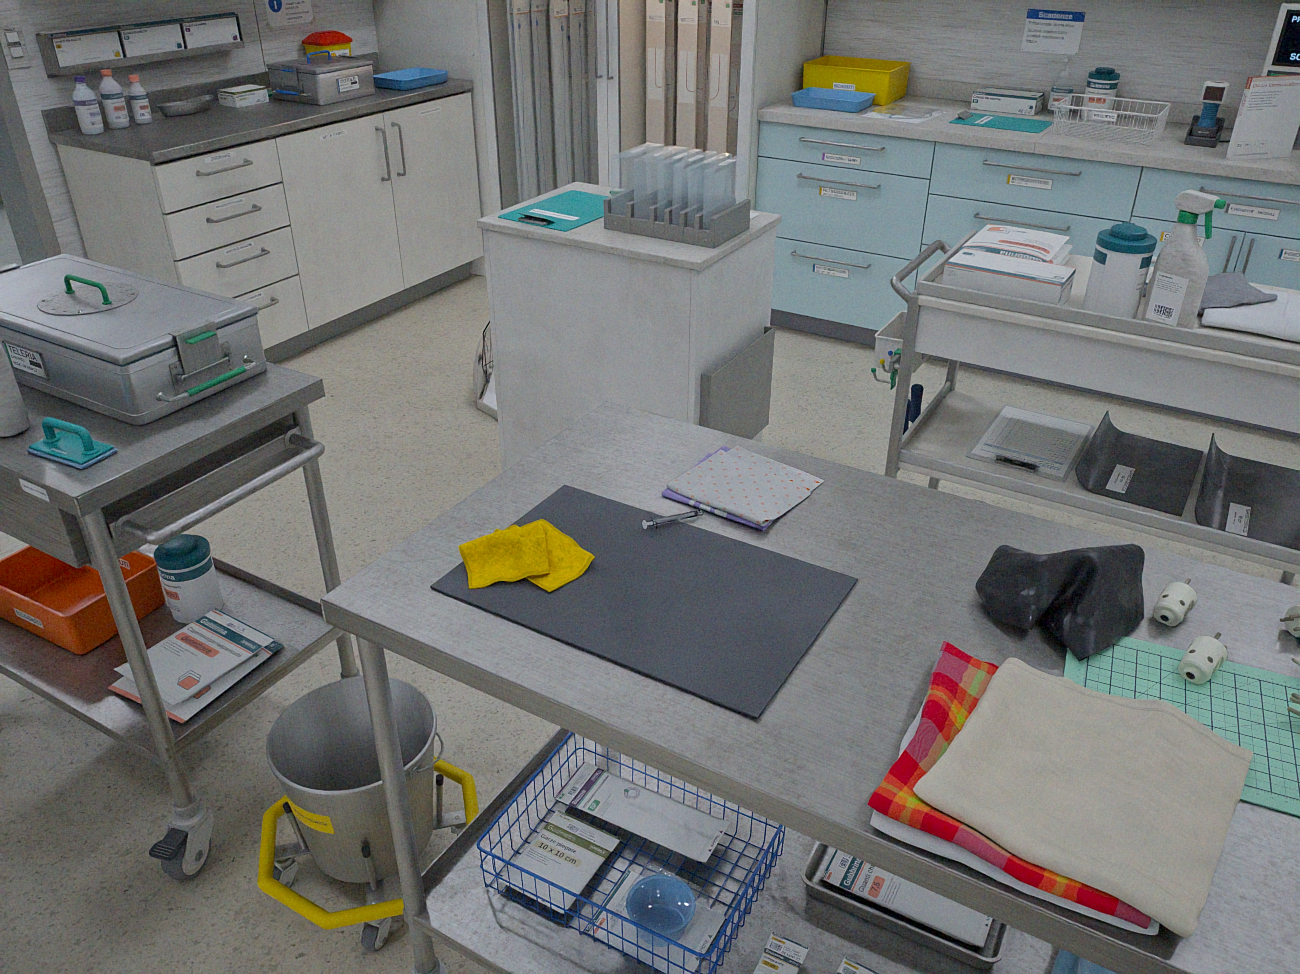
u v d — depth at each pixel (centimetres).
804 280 419.7
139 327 178.0
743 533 139.5
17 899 193.5
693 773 104.7
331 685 193.4
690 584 128.7
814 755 104.3
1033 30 390.7
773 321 443.7
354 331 436.0
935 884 94.0
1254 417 195.6
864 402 379.7
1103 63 384.0
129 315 182.8
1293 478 232.5
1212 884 91.1
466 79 452.0
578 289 260.6
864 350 421.5
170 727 185.1
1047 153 349.6
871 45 423.8
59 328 177.4
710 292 249.1
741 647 118.2
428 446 348.5
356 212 411.9
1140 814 94.6
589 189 292.8
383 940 183.4
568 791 173.9
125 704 199.1
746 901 151.9
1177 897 85.9
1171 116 378.4
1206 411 199.5
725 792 103.4
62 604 225.7
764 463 155.3
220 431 174.5
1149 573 132.0
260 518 308.9
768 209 414.1
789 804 99.4
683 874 163.5
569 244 254.6
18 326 179.1
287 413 186.4
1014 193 363.1
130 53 363.6
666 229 250.7
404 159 421.3
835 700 111.3
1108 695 109.7
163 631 218.4
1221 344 192.9
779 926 155.5
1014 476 233.3
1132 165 340.2
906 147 375.3
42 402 181.9
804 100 397.5
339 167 398.3
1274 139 328.2
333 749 198.2
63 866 200.1
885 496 148.1
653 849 167.7
